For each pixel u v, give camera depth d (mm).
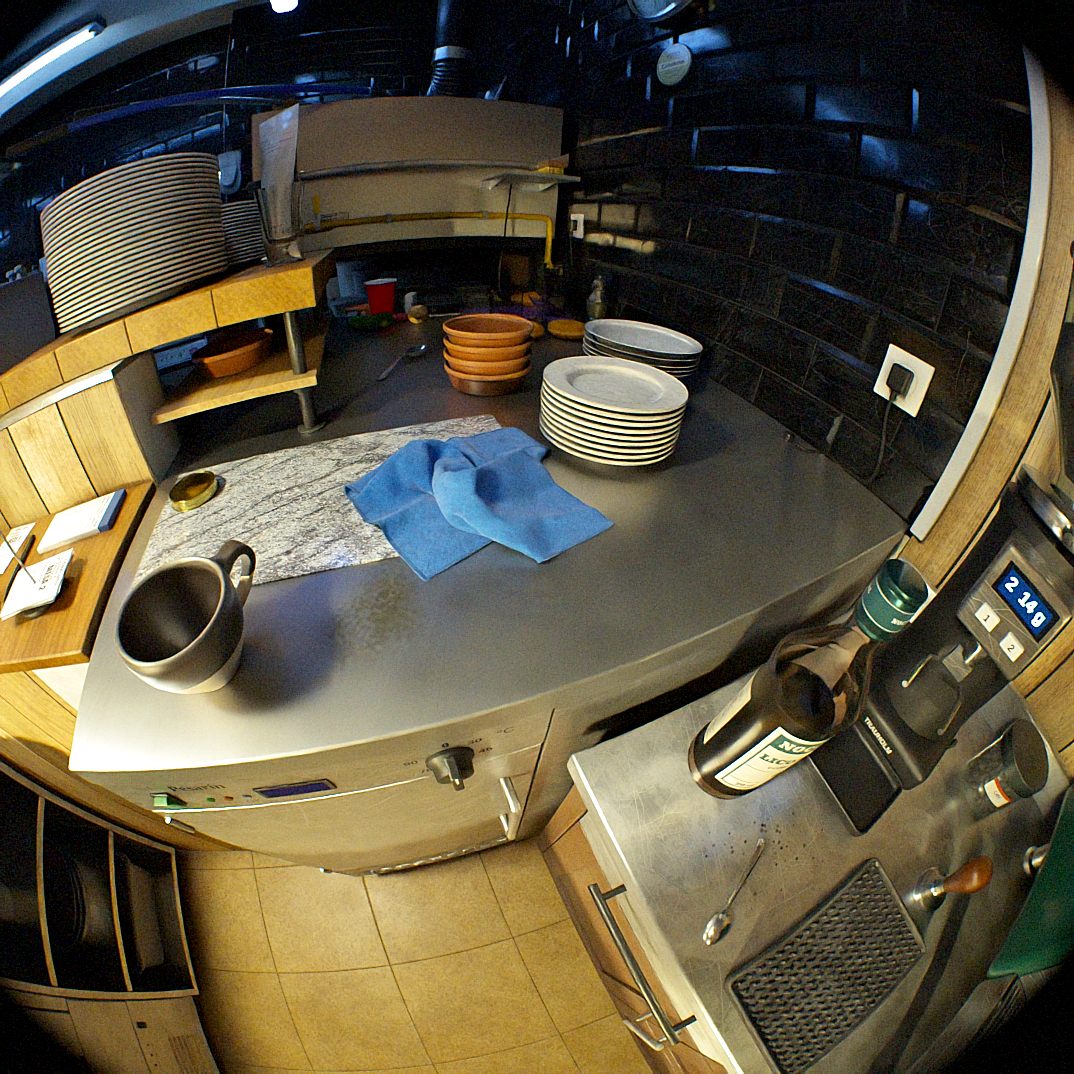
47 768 322
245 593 299
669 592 365
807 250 512
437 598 349
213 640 220
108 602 299
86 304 306
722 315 754
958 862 181
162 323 366
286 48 1068
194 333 396
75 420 340
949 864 185
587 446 502
